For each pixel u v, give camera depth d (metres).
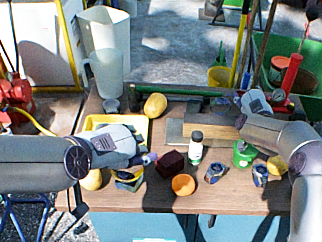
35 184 0.305
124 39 2.122
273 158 0.886
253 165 0.882
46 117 2.008
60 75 2.138
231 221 1.163
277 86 1.976
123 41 2.127
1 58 1.941
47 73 2.108
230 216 1.130
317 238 0.419
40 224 1.581
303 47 2.013
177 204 0.834
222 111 1.067
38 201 1.661
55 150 0.317
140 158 0.554
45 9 1.691
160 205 0.825
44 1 1.646
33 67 2.046
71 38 1.941
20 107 1.842
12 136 0.279
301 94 1.703
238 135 0.974
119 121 0.966
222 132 0.960
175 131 0.975
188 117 0.933
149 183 0.860
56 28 1.814
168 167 0.839
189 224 1.167
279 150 0.524
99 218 1.094
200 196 0.858
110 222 1.123
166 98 1.070
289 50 2.023
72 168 0.338
